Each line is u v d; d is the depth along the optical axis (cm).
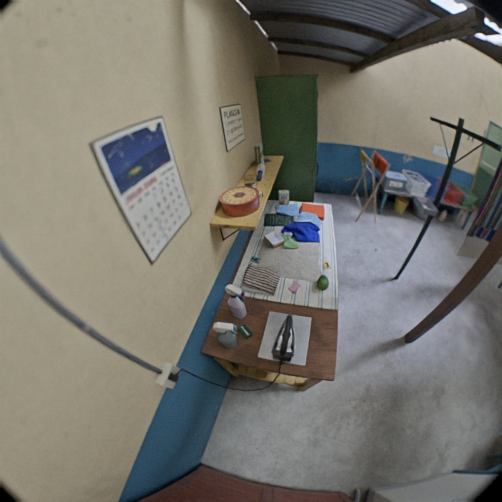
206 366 93.1
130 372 42.1
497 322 94.5
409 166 244.2
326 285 94.9
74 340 27.2
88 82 21.2
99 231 33.7
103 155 30.3
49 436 14.0
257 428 107.1
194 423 80.1
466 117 133.4
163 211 52.4
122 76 27.8
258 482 72.8
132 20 21.0
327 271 107.9
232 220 80.6
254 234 141.4
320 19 70.6
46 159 19.4
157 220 50.4
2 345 12.3
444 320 130.7
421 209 117.8
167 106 45.0
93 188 30.6
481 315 112.5
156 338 54.0
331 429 96.5
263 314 95.3
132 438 37.1
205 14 42.7
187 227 66.9
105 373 33.8
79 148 25.2
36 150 17.1
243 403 123.7
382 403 99.8
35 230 20.0
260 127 144.0
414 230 238.1
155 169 46.2
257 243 133.7
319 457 81.5
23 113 12.3
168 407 58.3
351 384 119.7
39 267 21.1
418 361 113.8
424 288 165.6
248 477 76.7
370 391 110.6
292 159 155.0
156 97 40.0
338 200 320.3
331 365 70.5
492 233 71.2
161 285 55.9
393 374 114.4
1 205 13.4
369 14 44.6
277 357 72.6
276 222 148.6
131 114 34.5
